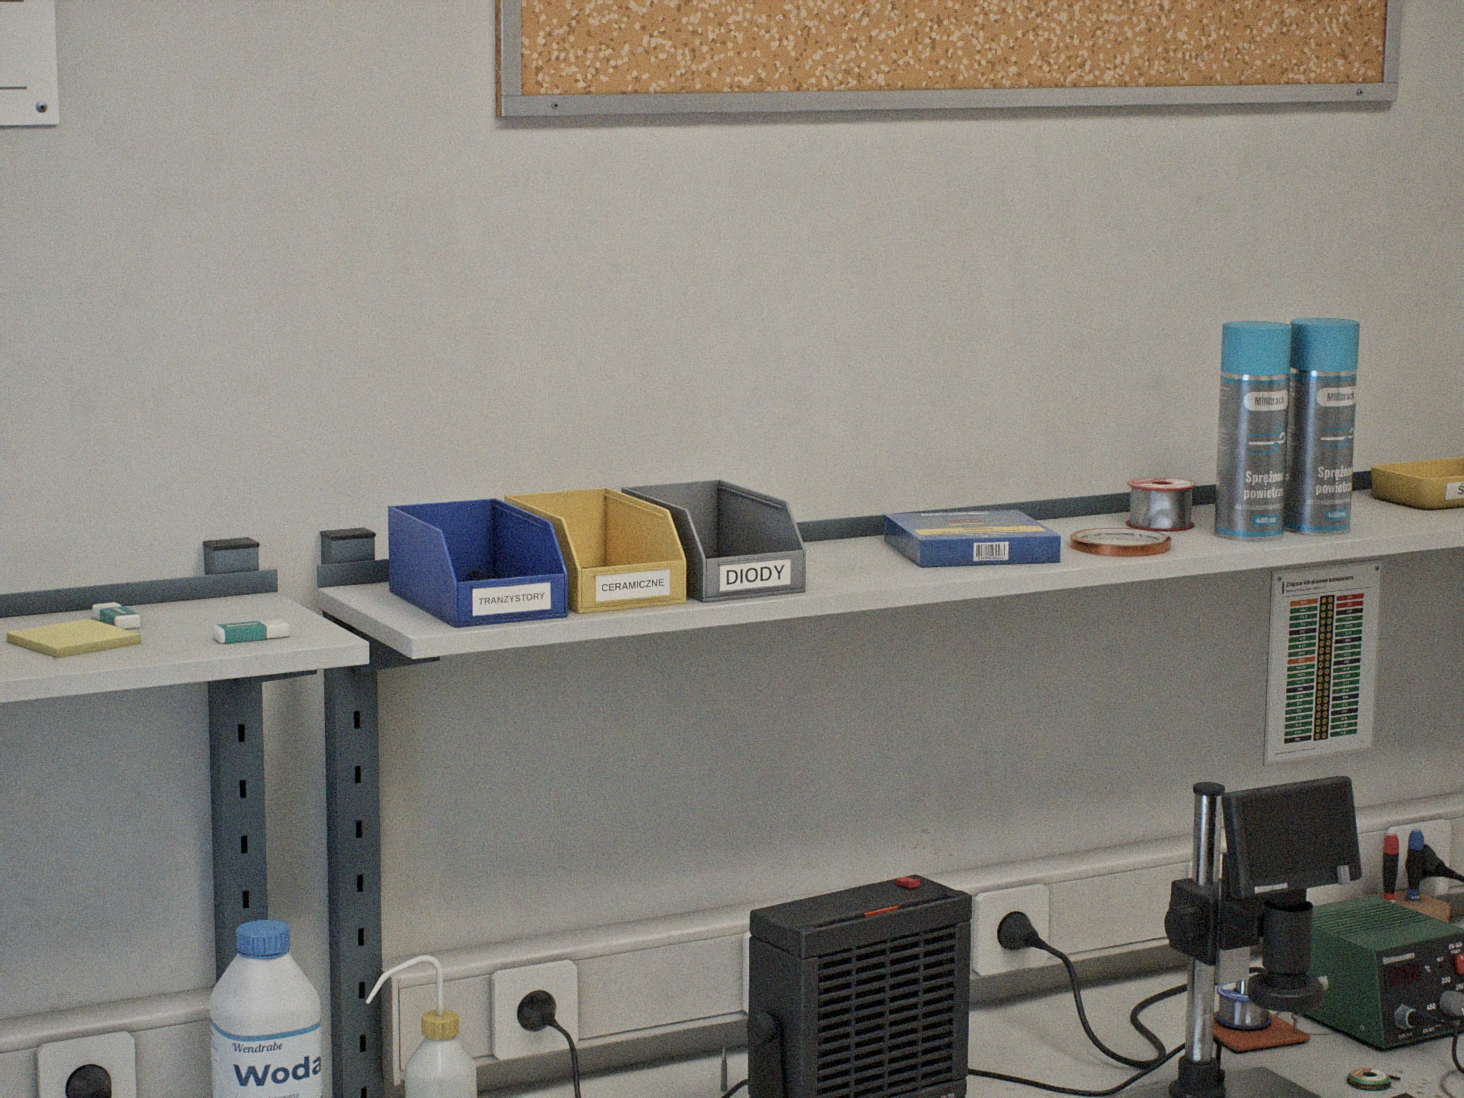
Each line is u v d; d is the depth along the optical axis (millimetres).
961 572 2651
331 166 2544
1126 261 2946
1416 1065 2846
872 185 2795
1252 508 2798
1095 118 2899
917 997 2621
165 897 2591
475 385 2642
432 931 2719
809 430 2811
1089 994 3040
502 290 2638
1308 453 2823
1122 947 3024
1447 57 3088
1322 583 3132
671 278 2714
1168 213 2959
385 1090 2725
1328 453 2819
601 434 2709
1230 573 3076
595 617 2457
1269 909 2584
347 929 2642
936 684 2929
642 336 2711
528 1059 2789
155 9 2449
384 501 2621
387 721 2660
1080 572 2673
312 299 2557
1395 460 3152
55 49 2412
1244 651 3102
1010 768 2989
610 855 2792
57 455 2477
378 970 2663
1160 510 2851
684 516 2533
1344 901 3023
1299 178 3027
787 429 2799
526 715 2724
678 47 2663
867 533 2817
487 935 2746
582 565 2638
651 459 2738
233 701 2553
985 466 2911
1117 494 2945
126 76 2448
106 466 2498
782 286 2770
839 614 2862
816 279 2785
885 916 2581
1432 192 3111
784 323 2778
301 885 2650
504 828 2734
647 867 2813
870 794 2916
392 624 2426
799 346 2789
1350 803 2599
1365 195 3070
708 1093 2765
